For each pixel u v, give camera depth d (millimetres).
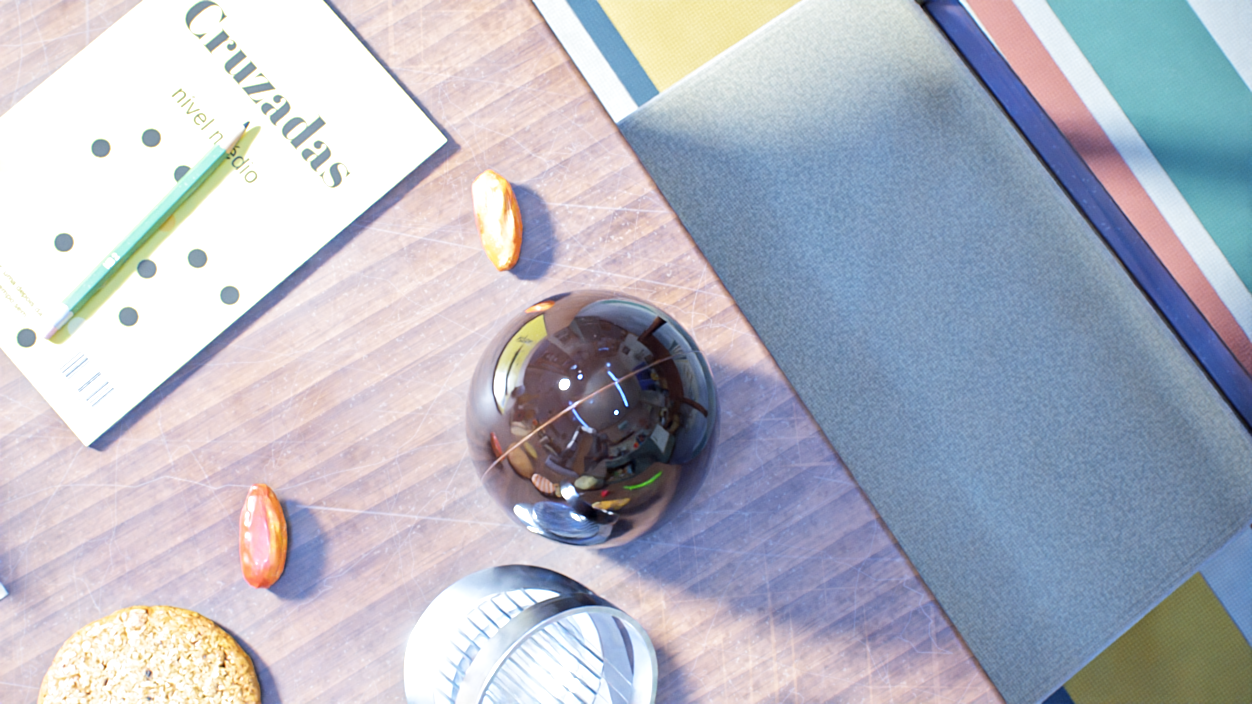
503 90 1187
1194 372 1476
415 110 1177
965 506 1455
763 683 1151
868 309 1470
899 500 1454
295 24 1181
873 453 1457
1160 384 1471
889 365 1465
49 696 1124
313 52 1179
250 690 1130
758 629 1155
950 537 1452
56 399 1149
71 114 1169
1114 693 1907
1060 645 1446
